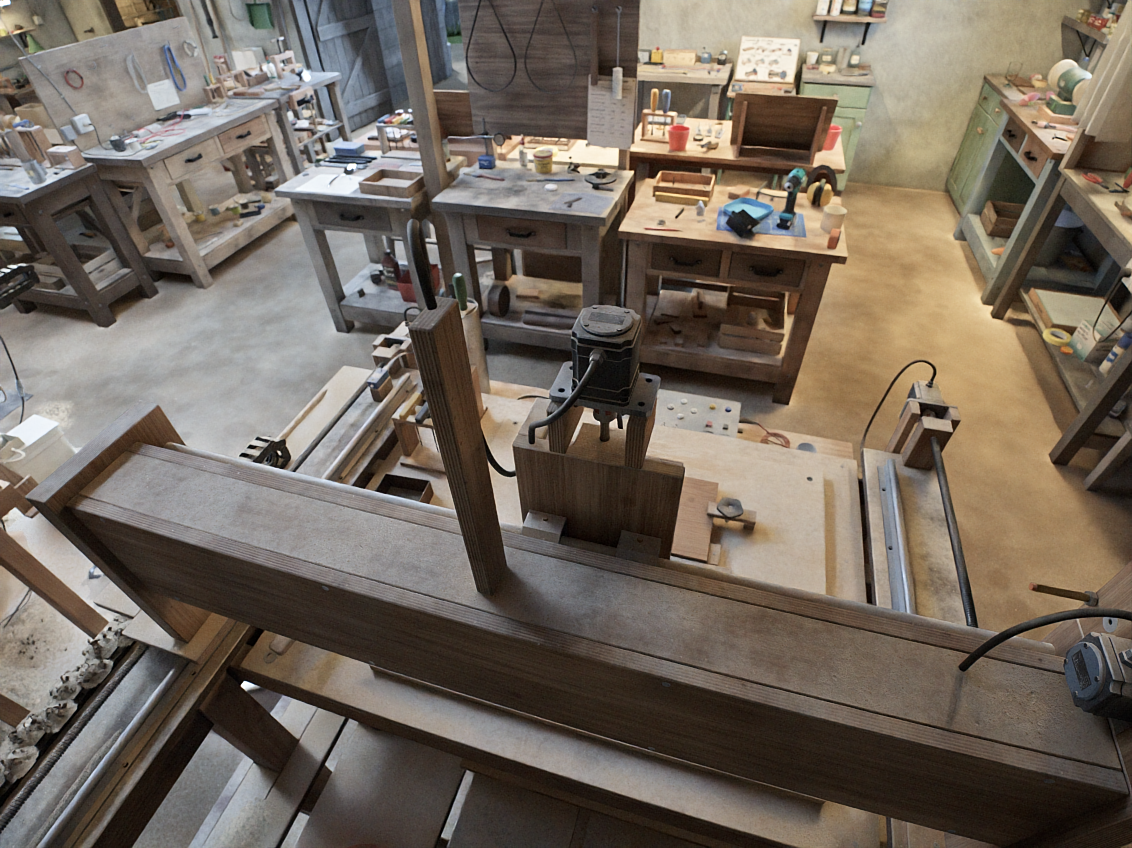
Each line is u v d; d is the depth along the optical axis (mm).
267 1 5093
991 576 2043
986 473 2401
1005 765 447
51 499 657
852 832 779
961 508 2271
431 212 2694
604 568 594
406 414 1207
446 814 1133
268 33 5295
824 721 479
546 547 615
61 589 1711
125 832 843
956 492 2332
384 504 663
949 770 478
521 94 2586
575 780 842
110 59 3294
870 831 779
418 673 695
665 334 2782
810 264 2258
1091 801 449
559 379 571
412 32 2171
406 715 914
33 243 3705
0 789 811
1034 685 491
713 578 615
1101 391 2180
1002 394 2768
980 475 2394
